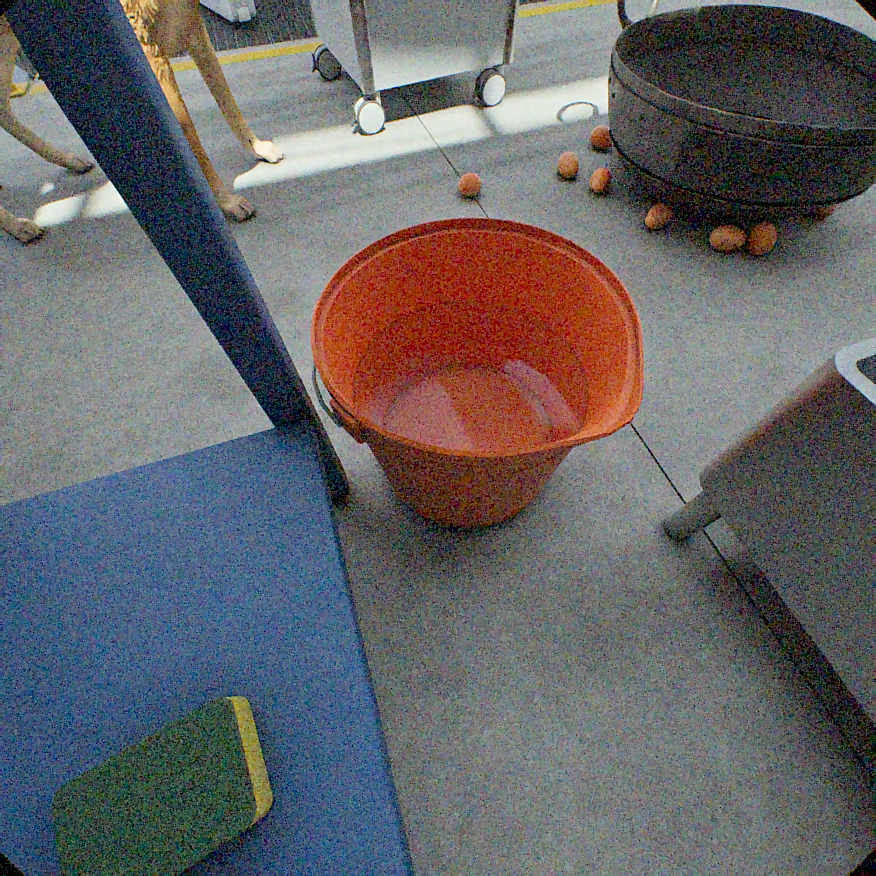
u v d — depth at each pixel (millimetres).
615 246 809
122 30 164
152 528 329
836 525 297
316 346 365
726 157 645
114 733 261
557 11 1507
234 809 216
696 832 376
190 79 1285
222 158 1029
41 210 930
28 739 260
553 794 392
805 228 821
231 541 322
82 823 215
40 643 289
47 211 928
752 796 388
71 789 222
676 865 366
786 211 708
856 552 289
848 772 394
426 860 372
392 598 487
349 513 543
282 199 927
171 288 782
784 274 754
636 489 548
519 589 488
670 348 671
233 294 261
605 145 980
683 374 644
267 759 252
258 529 327
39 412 641
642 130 713
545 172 954
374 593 491
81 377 675
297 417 379
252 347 299
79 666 281
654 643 455
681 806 386
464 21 961
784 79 897
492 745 413
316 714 263
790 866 362
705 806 385
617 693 432
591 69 1241
